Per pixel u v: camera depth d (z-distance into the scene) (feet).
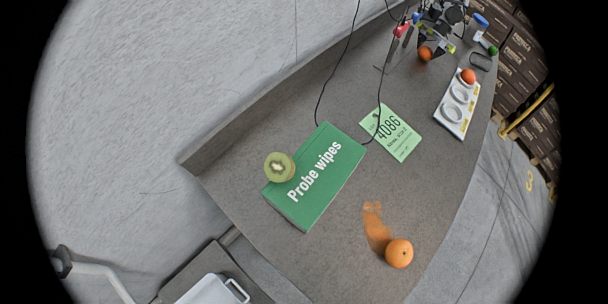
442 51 1.886
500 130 5.041
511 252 3.360
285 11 1.451
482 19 2.044
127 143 1.125
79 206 0.977
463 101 1.804
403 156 1.620
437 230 1.350
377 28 2.395
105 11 0.576
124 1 0.621
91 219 1.119
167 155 1.493
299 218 1.160
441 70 2.123
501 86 4.288
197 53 1.159
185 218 2.289
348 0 1.919
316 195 1.218
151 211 1.705
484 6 3.271
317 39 2.028
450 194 1.470
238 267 2.844
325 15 1.838
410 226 1.382
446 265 3.545
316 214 1.168
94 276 1.372
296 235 1.389
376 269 1.262
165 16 0.844
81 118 0.766
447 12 1.526
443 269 3.514
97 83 0.755
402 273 1.233
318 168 1.292
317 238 1.377
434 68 2.132
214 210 2.781
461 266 3.479
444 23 1.734
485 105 1.900
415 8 2.846
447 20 1.646
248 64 1.568
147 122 1.172
